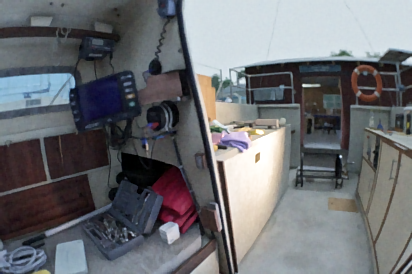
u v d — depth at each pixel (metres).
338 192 1.866
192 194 0.797
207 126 0.650
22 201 0.551
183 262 0.674
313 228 1.315
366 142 1.506
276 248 1.173
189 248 0.707
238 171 0.909
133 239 0.664
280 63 4.873
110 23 0.662
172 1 0.485
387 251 0.532
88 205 0.913
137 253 0.629
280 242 1.235
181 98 0.641
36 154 0.636
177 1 0.489
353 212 1.362
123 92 0.472
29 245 0.449
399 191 0.606
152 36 0.613
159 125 0.636
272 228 1.446
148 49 0.650
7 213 0.452
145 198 0.826
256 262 1.059
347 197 1.688
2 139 0.463
